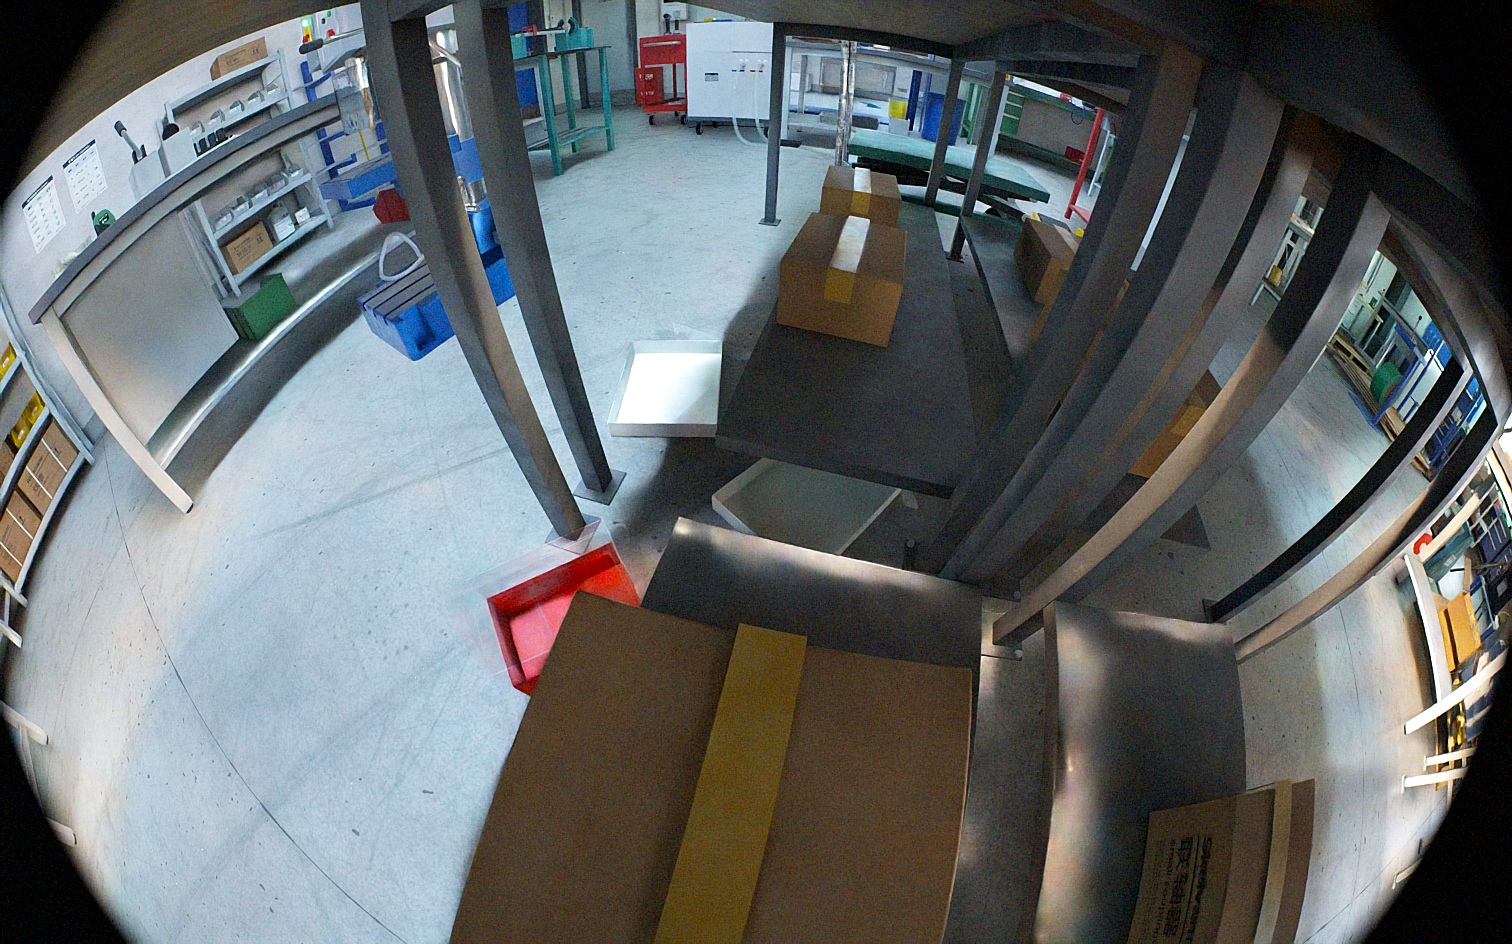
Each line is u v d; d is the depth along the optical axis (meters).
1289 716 0.421
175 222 0.462
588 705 0.262
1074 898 0.251
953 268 1.516
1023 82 3.508
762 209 1.814
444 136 0.283
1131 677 0.413
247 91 1.204
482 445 0.894
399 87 0.216
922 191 2.217
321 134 2.037
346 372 1.083
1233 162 0.123
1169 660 0.418
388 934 0.279
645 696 0.269
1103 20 0.151
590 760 0.239
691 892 0.186
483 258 1.220
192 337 0.649
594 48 2.060
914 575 0.523
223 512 0.719
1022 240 1.124
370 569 0.684
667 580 0.515
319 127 1.077
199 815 0.250
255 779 0.366
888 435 0.674
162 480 0.590
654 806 0.223
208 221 1.334
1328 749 0.313
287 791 0.379
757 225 1.679
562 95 4.804
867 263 0.760
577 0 3.826
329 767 0.435
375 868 0.350
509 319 1.221
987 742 0.539
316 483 0.805
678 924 0.171
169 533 0.640
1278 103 0.077
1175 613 0.641
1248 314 1.903
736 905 0.181
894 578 0.521
